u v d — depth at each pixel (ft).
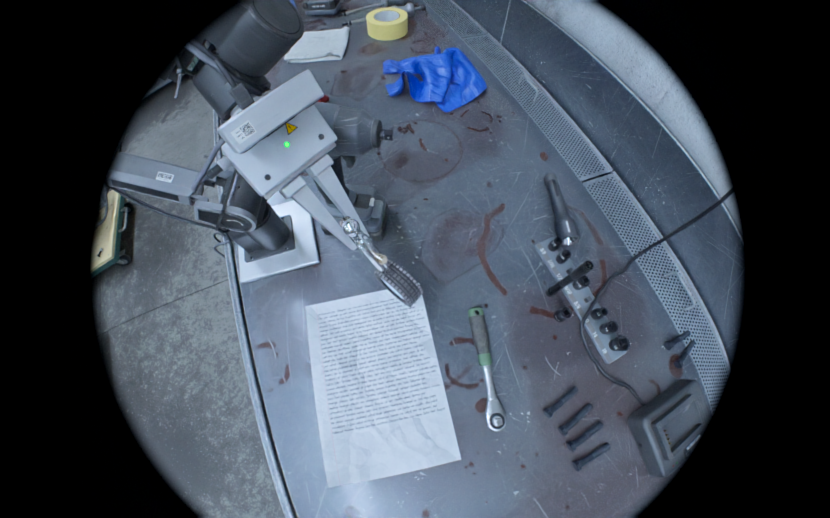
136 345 4.308
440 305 1.659
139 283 4.726
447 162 2.041
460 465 1.361
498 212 1.888
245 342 1.537
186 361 4.249
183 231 5.119
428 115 2.217
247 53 0.637
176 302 4.605
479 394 1.485
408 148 2.087
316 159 0.964
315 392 1.481
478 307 1.598
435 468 1.356
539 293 1.688
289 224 1.791
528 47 2.389
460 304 1.661
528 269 1.743
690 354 1.595
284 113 0.720
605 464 1.344
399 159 2.049
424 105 2.260
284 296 1.674
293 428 1.415
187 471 3.632
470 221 1.864
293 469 1.342
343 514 1.271
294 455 1.367
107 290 4.663
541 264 1.756
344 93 2.321
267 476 3.691
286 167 0.884
